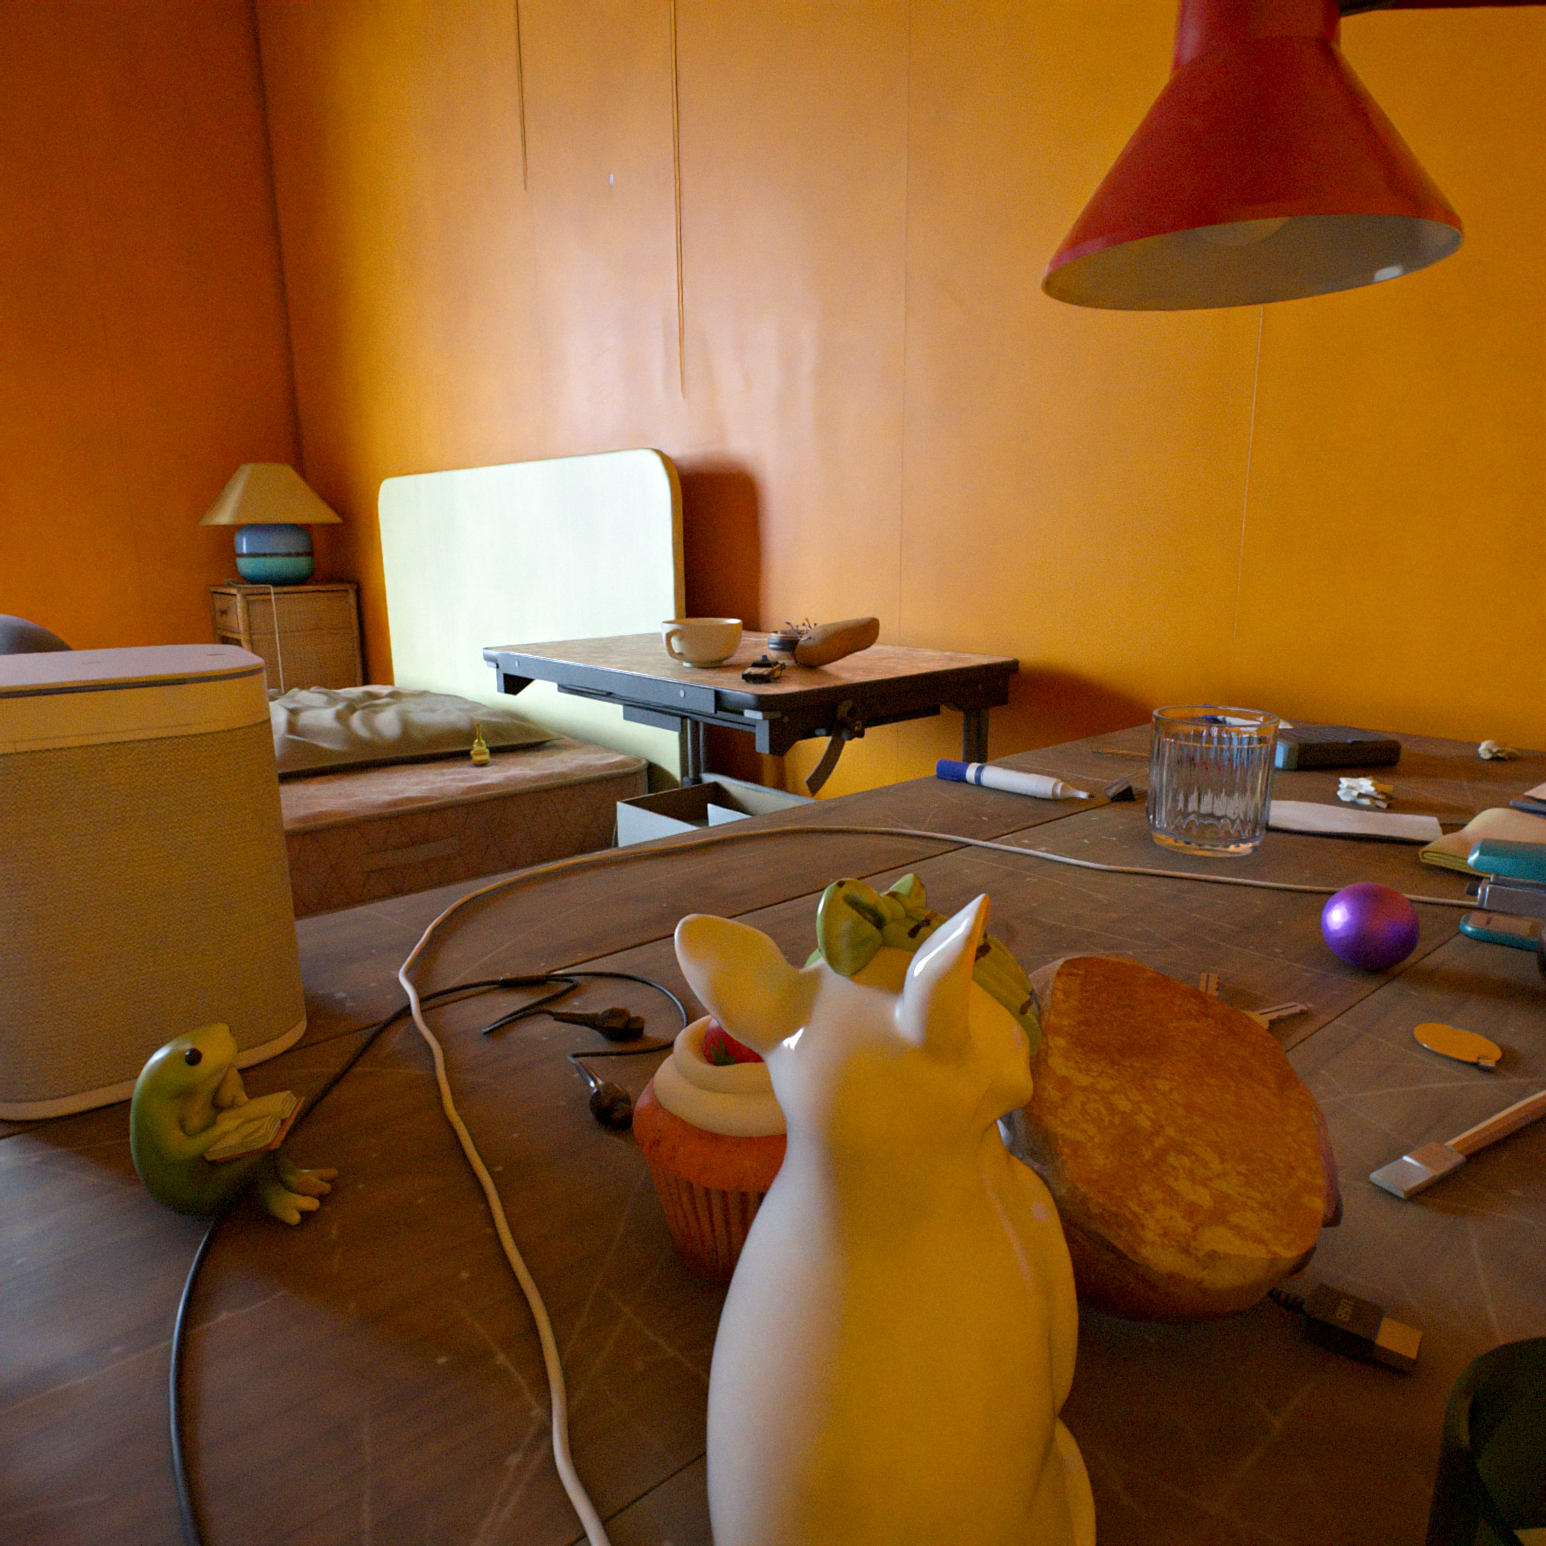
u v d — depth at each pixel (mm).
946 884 656
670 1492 244
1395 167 444
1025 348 1409
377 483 3081
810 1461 181
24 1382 278
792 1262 193
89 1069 404
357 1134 390
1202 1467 249
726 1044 308
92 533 3163
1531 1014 476
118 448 3172
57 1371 281
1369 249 549
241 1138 331
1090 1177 267
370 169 2796
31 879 383
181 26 3106
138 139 3082
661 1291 308
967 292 1463
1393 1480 245
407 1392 273
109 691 386
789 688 1192
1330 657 1180
